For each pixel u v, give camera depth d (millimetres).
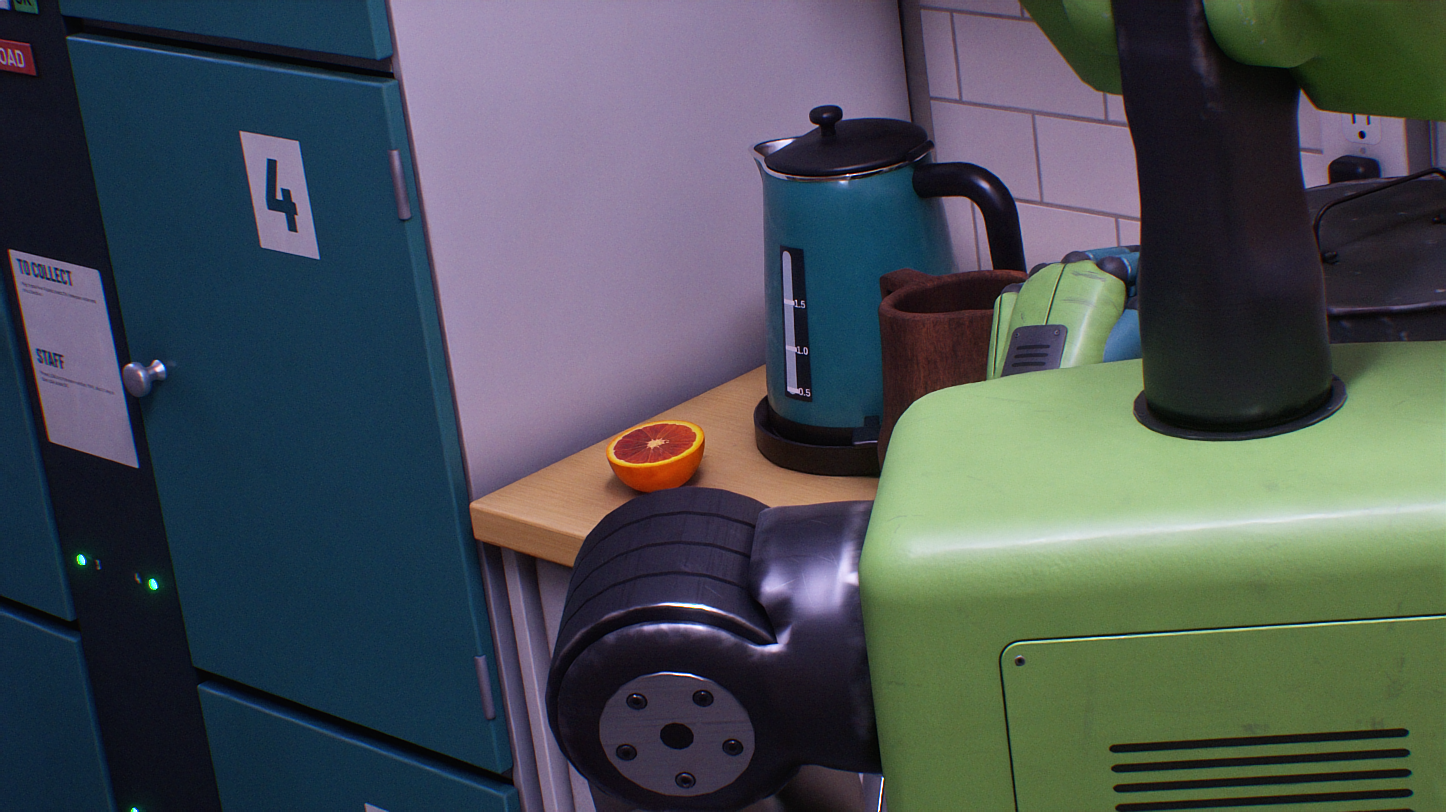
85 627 3002
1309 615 1238
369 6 2416
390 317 2522
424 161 2470
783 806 1393
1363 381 1336
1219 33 1243
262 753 2855
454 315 2514
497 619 2592
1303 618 1238
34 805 3177
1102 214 2715
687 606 1342
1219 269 1279
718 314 2702
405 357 2526
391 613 2652
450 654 2615
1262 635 1241
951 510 1271
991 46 2739
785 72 2710
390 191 2470
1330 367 1318
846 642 1337
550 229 2565
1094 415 1339
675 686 1347
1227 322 1286
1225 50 1251
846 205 2434
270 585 2759
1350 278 1989
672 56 2623
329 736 2774
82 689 3035
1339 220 2086
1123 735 1263
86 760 3074
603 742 1367
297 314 2604
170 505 2824
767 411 2571
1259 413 1298
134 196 2706
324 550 2687
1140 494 1261
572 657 1361
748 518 1394
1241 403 1296
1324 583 1232
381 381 2557
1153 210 1285
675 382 2682
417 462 2560
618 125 2596
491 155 2513
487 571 2578
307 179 2536
